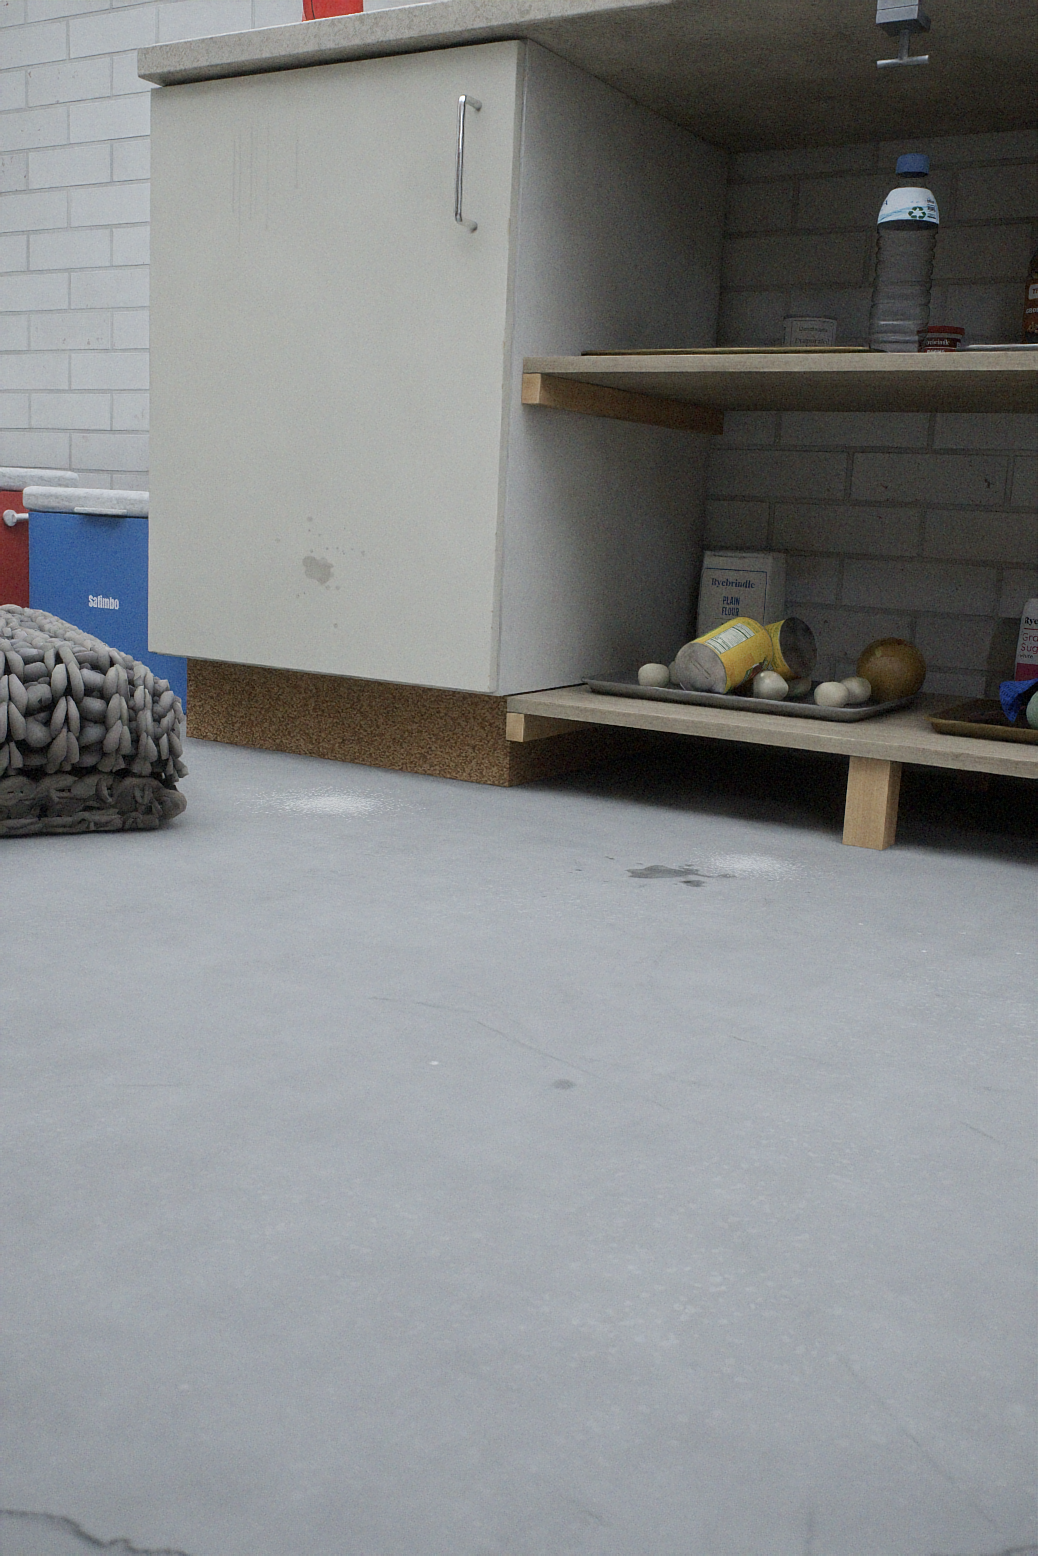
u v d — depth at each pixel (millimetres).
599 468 1936
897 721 1757
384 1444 550
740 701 1777
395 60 1733
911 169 1550
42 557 2444
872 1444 564
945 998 1107
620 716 1734
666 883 1414
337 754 1992
